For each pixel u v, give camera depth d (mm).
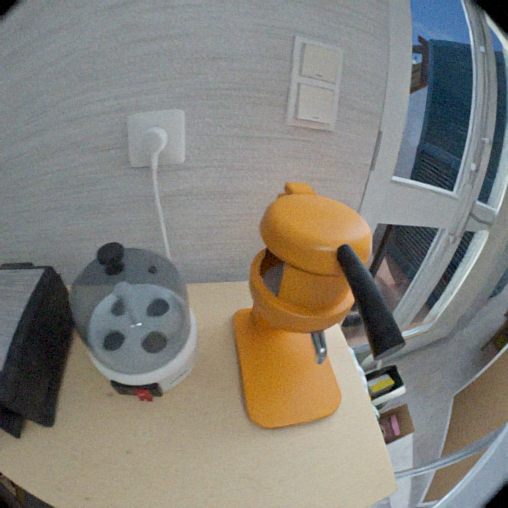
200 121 308
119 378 219
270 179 383
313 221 183
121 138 298
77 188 328
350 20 205
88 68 209
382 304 124
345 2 178
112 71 226
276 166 370
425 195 499
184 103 286
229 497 162
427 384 1026
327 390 268
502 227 624
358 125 334
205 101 290
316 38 234
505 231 659
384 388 805
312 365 298
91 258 418
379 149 413
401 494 499
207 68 257
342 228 180
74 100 235
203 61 249
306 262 172
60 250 392
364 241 175
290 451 214
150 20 185
